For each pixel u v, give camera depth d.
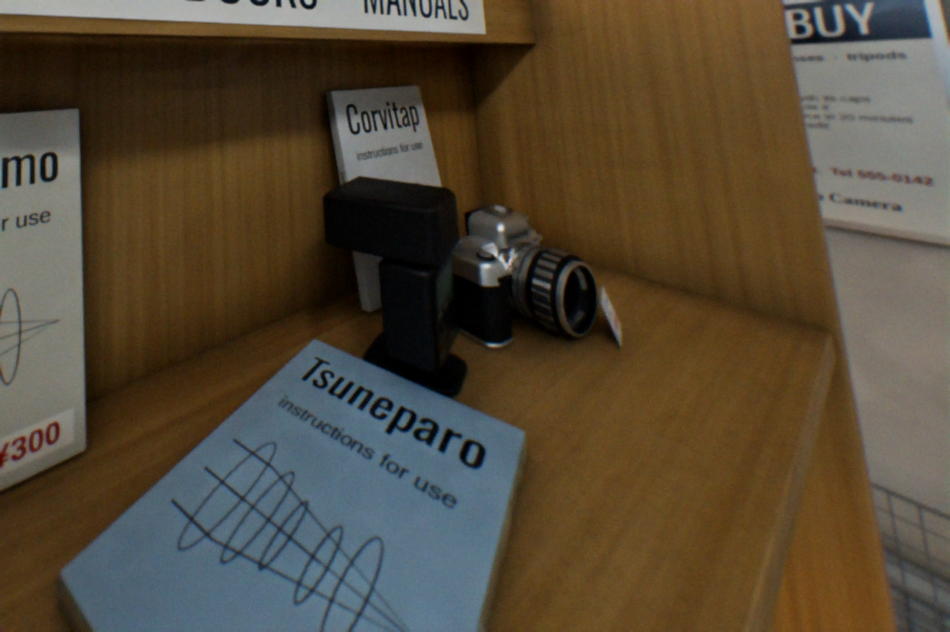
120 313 0.323
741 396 0.286
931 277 0.733
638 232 0.453
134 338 0.326
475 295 0.353
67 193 0.293
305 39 0.337
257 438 0.252
